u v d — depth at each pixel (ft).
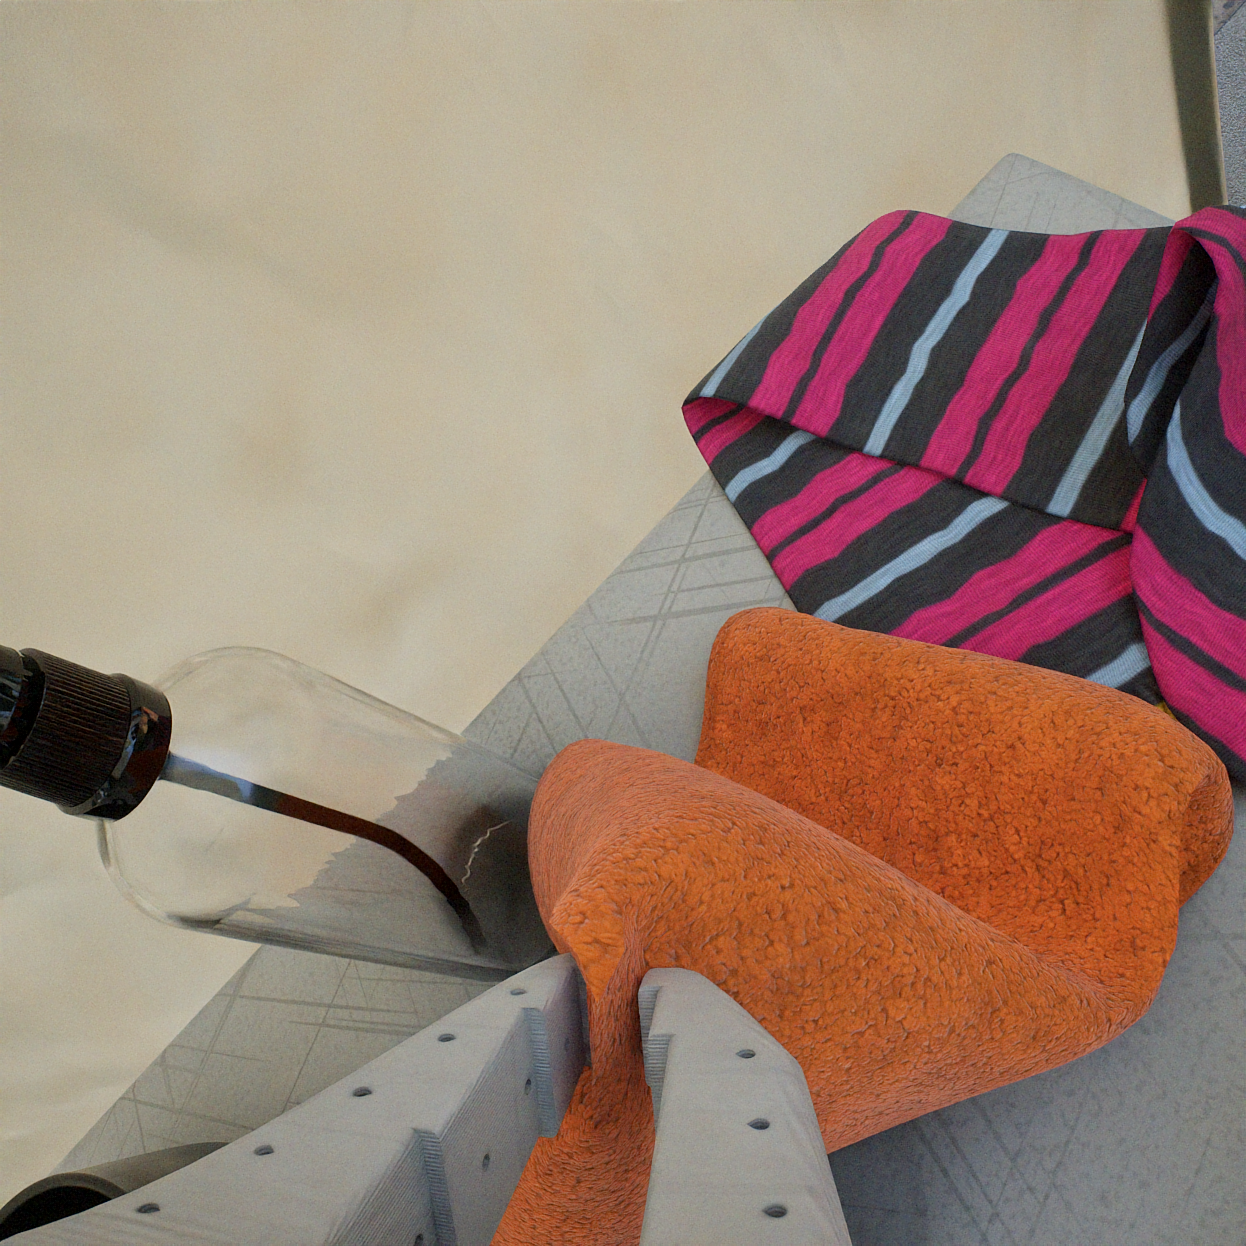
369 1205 0.234
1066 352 0.675
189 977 1.331
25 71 0.683
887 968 0.402
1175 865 0.471
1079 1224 0.496
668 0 0.886
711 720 0.703
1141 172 1.413
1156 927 0.471
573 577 1.295
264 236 0.844
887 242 0.768
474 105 0.869
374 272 0.911
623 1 0.868
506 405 1.076
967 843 0.556
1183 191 1.495
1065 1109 0.521
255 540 1.001
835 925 0.397
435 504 1.104
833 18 0.980
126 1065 1.366
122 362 0.835
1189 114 1.387
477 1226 0.278
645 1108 0.367
